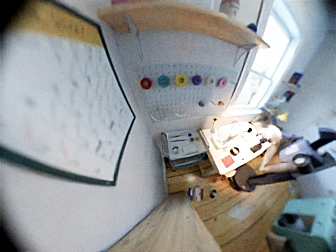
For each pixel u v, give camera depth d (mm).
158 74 385
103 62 155
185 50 319
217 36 250
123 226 120
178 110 635
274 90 633
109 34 143
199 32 240
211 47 313
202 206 787
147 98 487
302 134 577
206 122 885
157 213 271
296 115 663
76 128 93
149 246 70
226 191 902
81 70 89
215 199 839
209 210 735
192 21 159
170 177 1130
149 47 272
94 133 142
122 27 139
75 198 55
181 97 545
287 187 616
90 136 128
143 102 521
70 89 74
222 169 572
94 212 75
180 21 162
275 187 720
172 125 794
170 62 360
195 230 115
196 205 804
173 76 414
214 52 338
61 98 59
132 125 380
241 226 486
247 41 208
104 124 184
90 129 131
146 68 340
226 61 385
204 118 820
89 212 65
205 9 99
